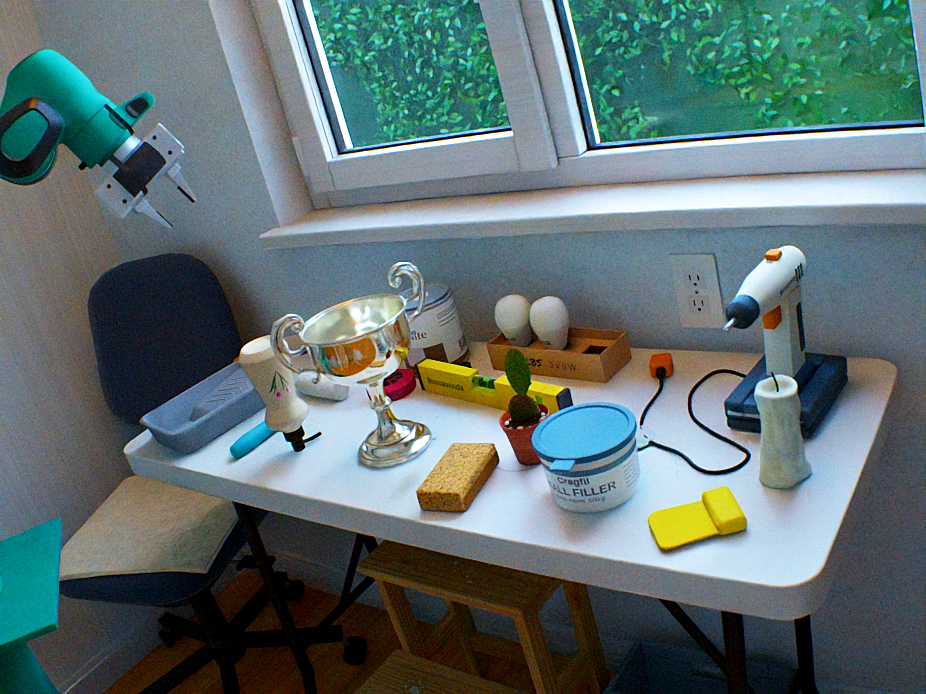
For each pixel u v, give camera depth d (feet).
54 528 4.544
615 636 5.556
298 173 5.625
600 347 4.238
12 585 4.076
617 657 5.583
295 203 5.617
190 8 5.076
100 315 6.262
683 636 5.199
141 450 4.752
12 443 6.143
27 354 6.236
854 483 2.907
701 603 2.782
